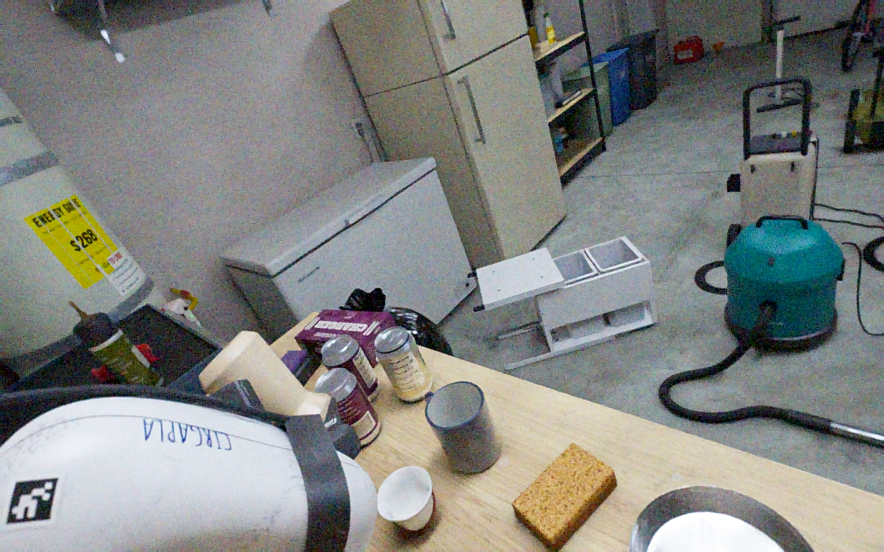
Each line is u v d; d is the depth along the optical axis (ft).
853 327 5.516
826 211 7.538
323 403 1.570
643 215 9.407
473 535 1.757
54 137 5.828
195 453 0.603
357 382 2.254
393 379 2.399
